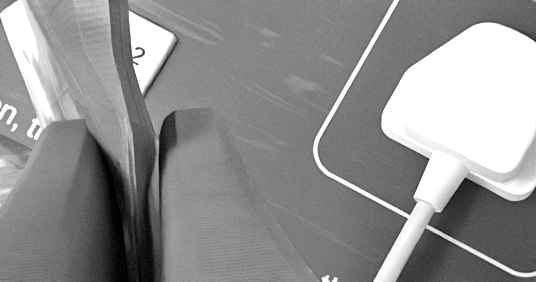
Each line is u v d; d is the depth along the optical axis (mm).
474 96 457
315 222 479
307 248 477
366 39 491
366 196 480
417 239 463
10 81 494
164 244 59
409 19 492
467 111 456
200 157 67
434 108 457
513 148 453
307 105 487
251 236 54
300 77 489
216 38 494
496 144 454
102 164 72
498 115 456
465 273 473
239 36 493
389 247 476
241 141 486
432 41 490
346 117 486
